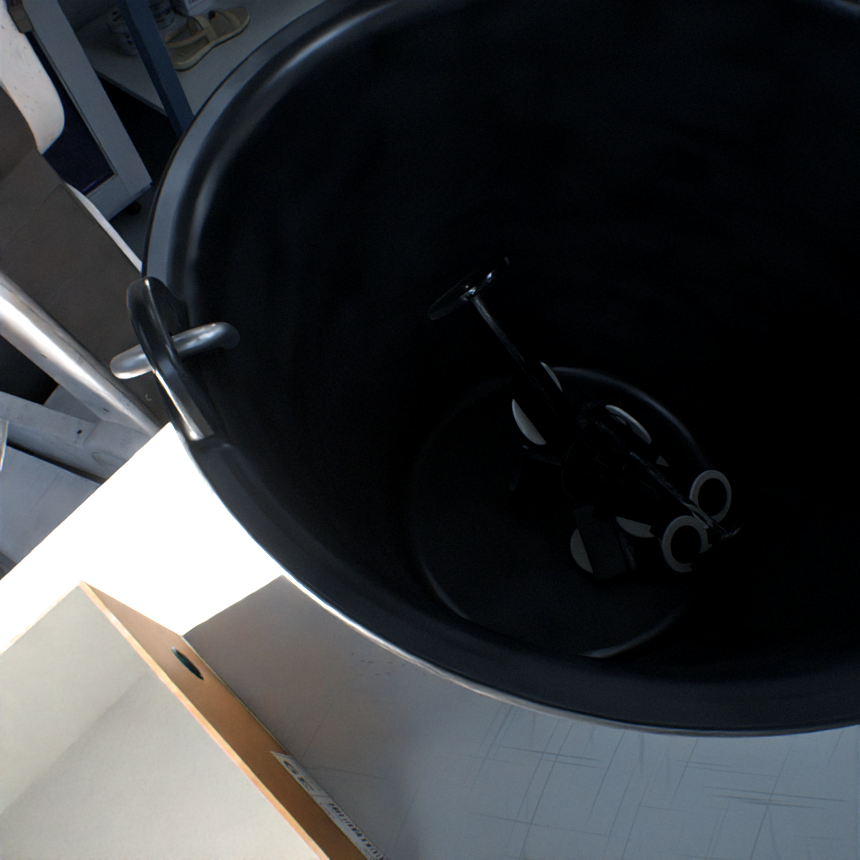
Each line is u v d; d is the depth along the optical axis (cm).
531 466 46.2
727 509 41.7
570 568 42.9
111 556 45.5
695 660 26.3
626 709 15.4
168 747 39.8
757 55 30.4
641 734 39.2
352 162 31.4
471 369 47.7
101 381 73.4
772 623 27.7
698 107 33.2
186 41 162.2
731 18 29.9
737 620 32.8
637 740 39.0
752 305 38.0
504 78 32.9
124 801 38.6
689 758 38.5
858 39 27.7
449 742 39.4
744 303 38.4
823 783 37.6
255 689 41.3
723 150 34.0
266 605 43.5
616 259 41.4
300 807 29.9
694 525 40.9
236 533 45.8
